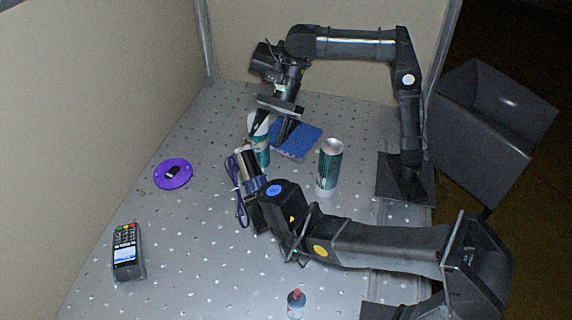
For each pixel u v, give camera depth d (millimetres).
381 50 639
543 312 1428
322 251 501
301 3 1037
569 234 1758
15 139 521
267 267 799
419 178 934
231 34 1195
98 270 775
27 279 584
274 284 769
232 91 1305
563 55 3715
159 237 852
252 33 1171
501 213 1908
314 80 1259
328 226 500
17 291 556
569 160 2243
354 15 1020
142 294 740
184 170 1006
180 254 820
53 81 589
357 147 1087
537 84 3063
